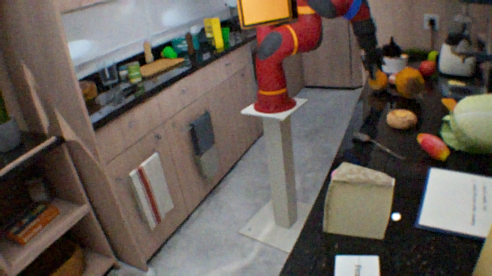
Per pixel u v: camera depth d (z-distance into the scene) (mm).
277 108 1573
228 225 2046
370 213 563
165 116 1837
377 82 1173
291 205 1874
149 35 2471
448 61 1256
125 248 1744
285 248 1785
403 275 494
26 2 1198
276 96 1552
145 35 2433
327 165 2471
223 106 2378
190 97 2025
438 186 668
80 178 1612
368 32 1120
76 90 1291
